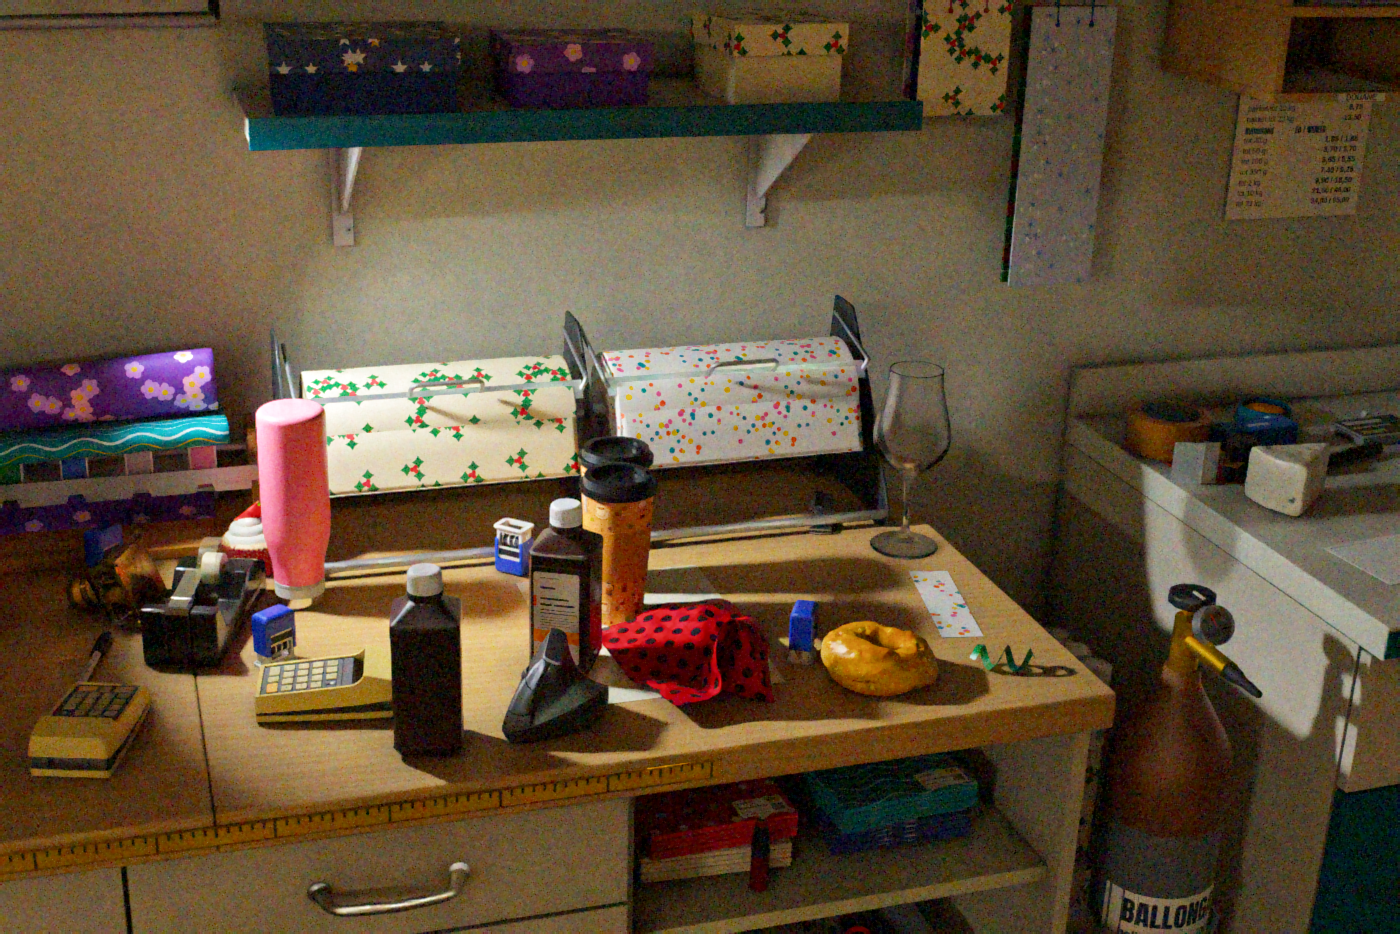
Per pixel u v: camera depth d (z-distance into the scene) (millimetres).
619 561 1895
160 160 2068
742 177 2297
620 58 2001
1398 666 1990
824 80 2082
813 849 1977
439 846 1663
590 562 1765
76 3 1981
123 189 2066
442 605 1626
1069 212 2374
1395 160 2600
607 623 1928
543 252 2250
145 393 1995
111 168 2054
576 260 2267
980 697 1807
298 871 1627
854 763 1751
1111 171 2460
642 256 2293
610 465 1922
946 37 2211
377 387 2035
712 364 2114
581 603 1779
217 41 2042
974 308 2468
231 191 2105
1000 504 2593
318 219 2149
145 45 2019
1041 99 2305
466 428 2050
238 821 1567
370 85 1921
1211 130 2487
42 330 2093
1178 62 2387
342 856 1635
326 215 2150
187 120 2062
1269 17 2191
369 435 2017
